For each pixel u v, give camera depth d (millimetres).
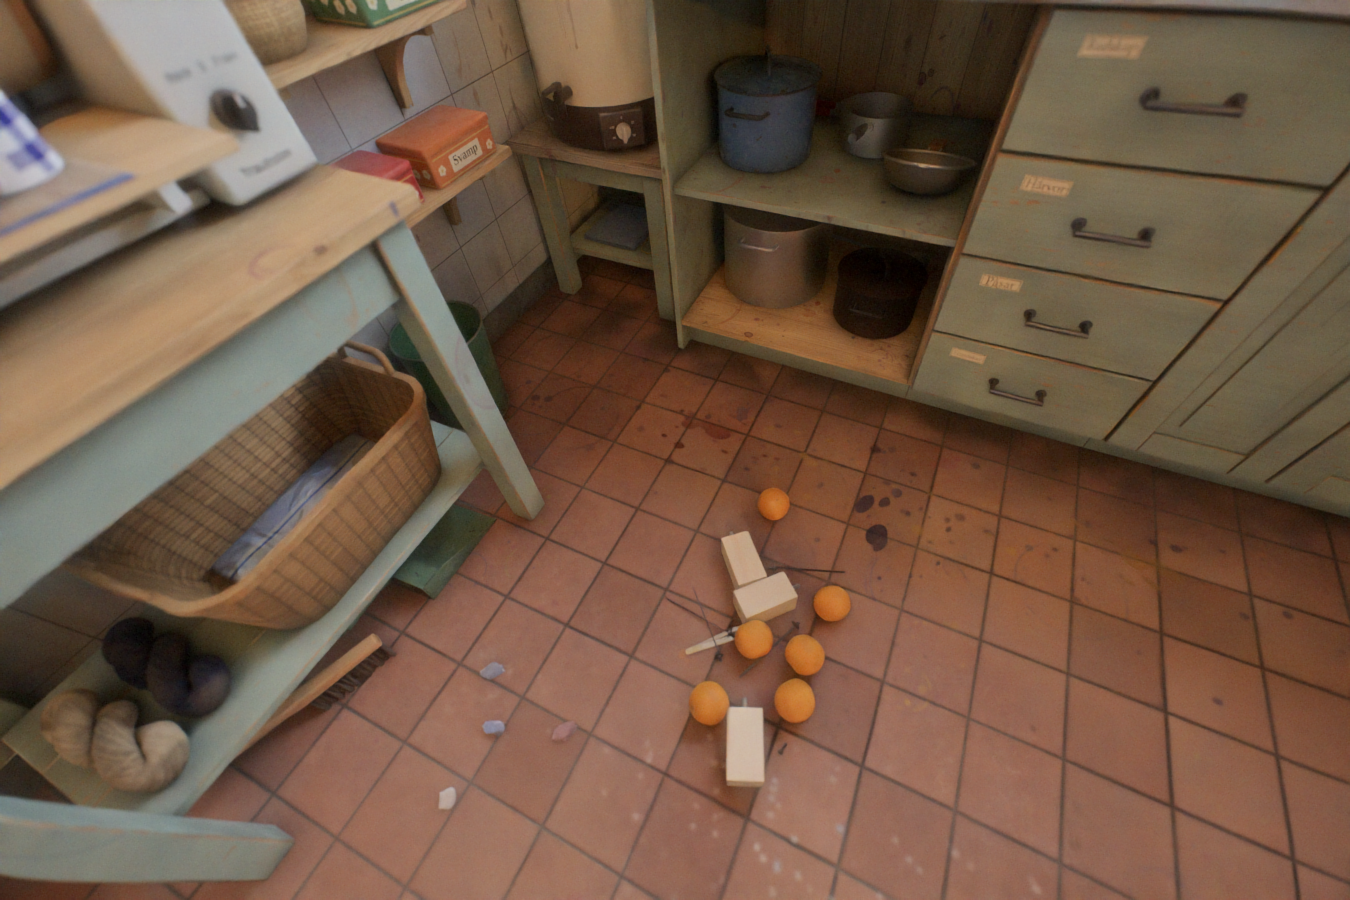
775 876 837
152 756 755
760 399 1449
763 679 1015
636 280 1800
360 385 1045
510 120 1439
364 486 875
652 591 1132
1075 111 808
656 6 967
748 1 1281
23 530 496
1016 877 826
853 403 1425
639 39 1172
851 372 1438
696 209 1370
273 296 589
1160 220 862
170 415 565
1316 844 839
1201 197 822
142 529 878
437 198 1092
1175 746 922
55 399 478
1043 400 1181
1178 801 877
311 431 1078
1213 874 822
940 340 1180
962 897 814
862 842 858
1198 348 975
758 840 865
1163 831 854
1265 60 700
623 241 1661
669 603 1114
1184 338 972
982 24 1228
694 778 921
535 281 1719
